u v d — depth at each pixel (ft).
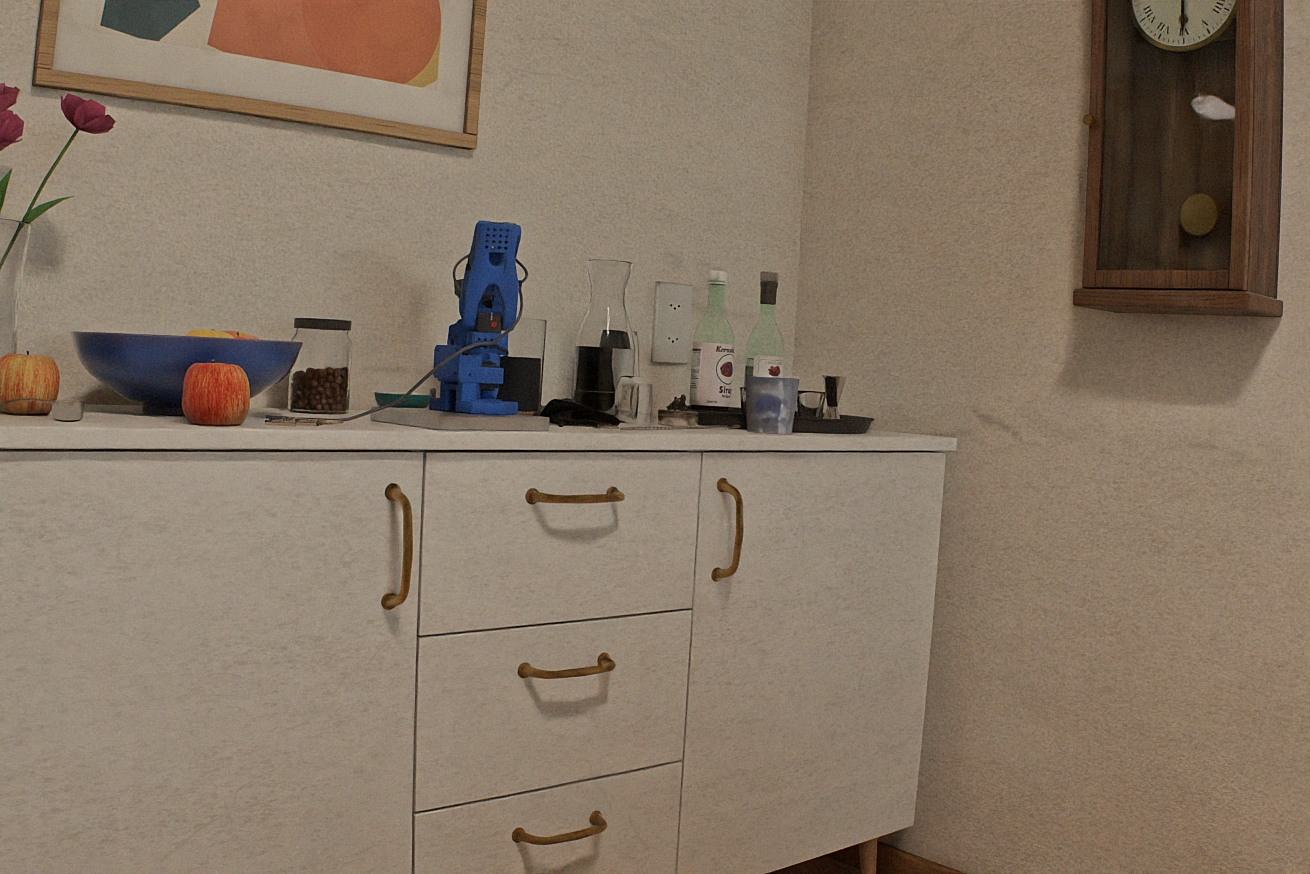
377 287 6.297
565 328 7.096
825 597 6.462
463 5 6.418
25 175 5.084
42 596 3.907
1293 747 5.776
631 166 7.306
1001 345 7.118
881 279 7.777
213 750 4.351
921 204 7.540
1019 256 7.021
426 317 6.502
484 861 5.182
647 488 5.608
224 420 4.345
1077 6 6.692
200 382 4.302
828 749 6.591
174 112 5.506
